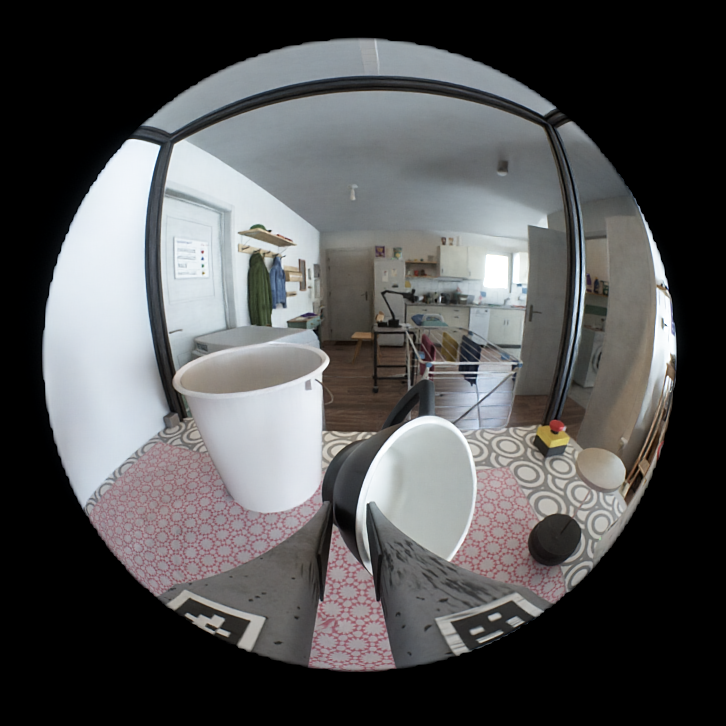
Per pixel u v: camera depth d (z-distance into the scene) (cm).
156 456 47.6
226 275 200.0
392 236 488.1
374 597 23.0
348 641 15.4
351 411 249.1
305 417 36.5
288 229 323.3
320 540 6.8
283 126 119.8
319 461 44.0
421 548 5.7
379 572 5.5
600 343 240.9
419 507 13.9
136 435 48.8
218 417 29.5
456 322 471.3
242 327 188.0
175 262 138.1
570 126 52.0
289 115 107.3
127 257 43.9
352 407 257.4
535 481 40.5
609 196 116.7
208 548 27.7
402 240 488.6
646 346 81.5
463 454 13.0
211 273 183.8
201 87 43.3
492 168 171.3
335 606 21.4
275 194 256.1
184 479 42.4
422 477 14.7
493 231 423.9
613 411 115.3
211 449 33.1
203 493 39.8
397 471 15.5
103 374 39.0
